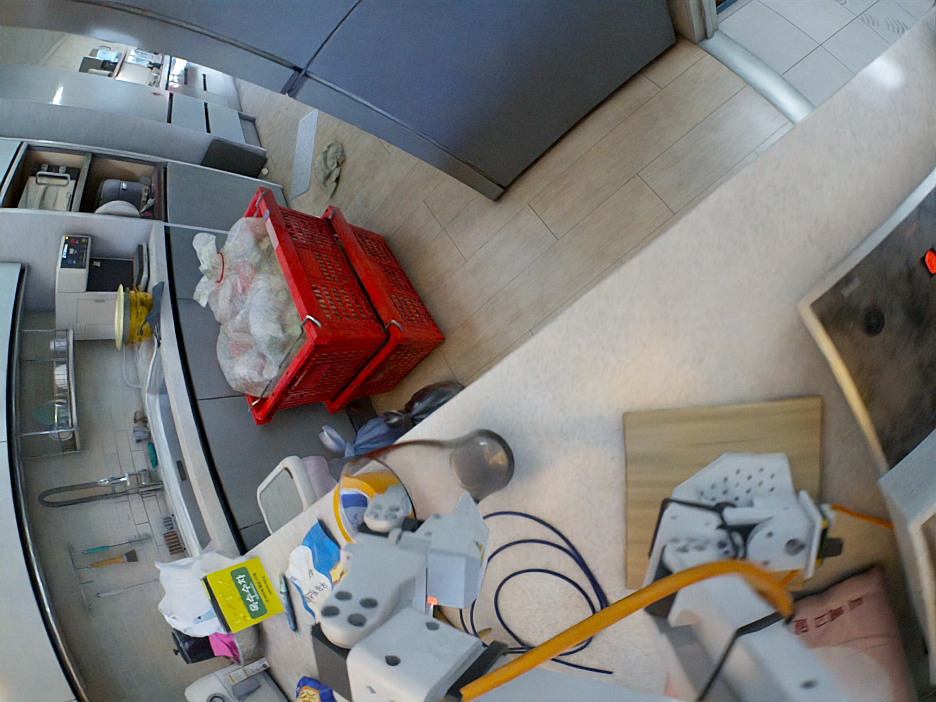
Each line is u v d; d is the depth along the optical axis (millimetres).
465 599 171
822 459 211
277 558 671
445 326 1481
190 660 732
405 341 1220
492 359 1374
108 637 772
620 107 1041
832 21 516
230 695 709
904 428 144
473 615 404
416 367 1572
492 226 1345
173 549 1133
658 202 1017
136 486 1207
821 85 633
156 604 1001
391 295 1362
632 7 694
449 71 741
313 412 1439
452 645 100
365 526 197
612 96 1049
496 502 381
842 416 202
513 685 87
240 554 960
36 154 881
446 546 175
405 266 1583
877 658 98
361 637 106
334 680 107
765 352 239
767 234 230
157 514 1218
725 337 257
